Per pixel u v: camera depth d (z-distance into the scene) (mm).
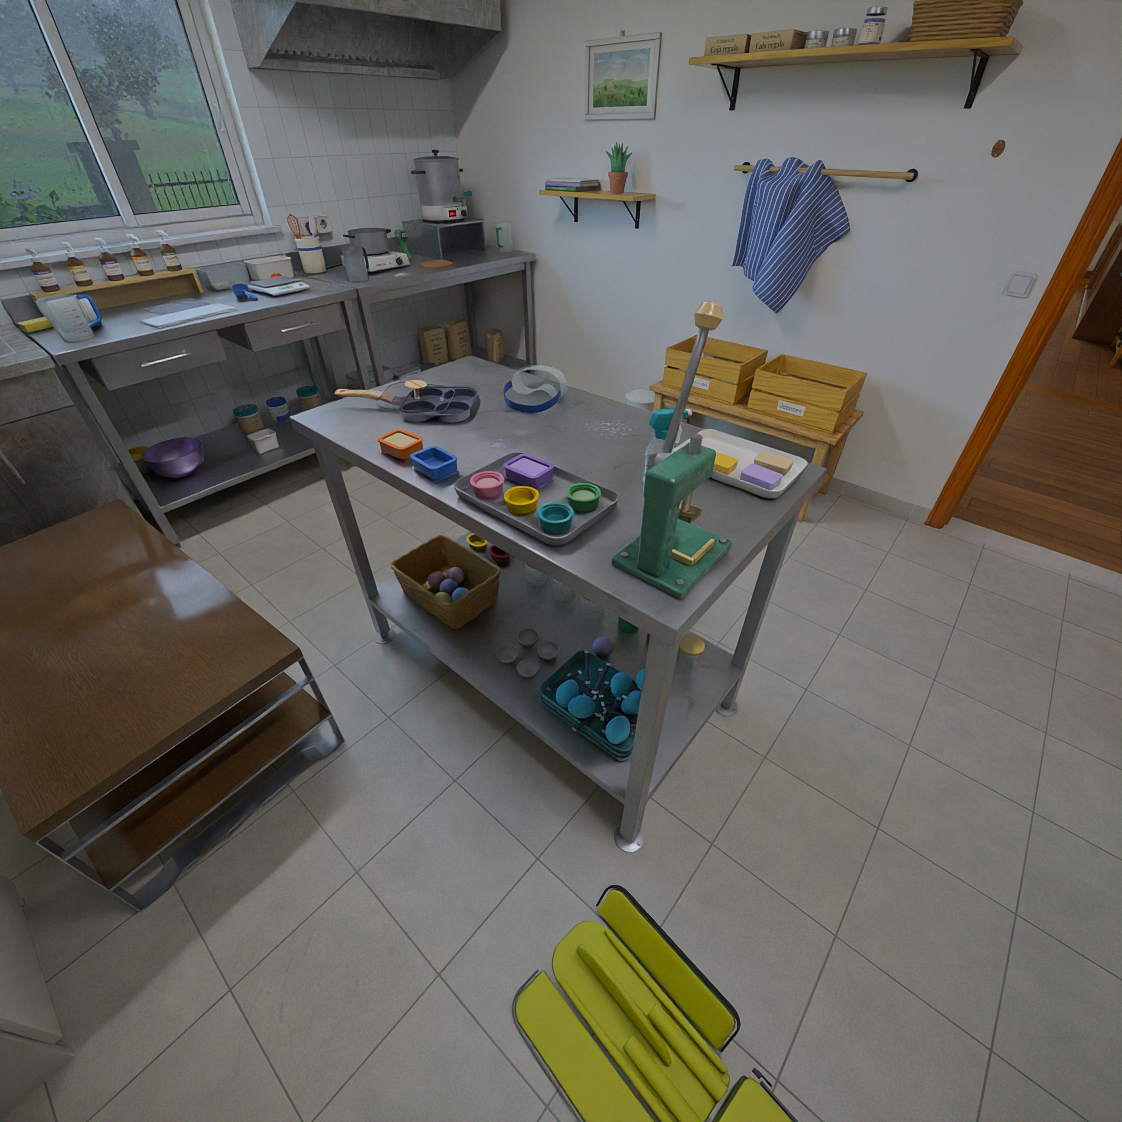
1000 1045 1057
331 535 2455
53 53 1940
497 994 1137
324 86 2579
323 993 1136
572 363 3484
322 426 1341
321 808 1458
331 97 2622
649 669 931
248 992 1135
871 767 1547
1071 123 1624
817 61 1901
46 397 1856
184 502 2314
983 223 1879
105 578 1547
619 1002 1085
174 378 2624
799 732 1641
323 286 2520
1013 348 1996
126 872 1177
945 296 2056
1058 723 1655
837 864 1340
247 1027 1088
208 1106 993
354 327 2574
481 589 1671
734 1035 1025
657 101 2382
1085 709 1694
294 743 1450
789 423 2345
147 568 1583
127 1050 1054
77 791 1037
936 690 1760
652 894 1290
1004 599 2104
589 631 1681
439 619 1709
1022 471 2912
